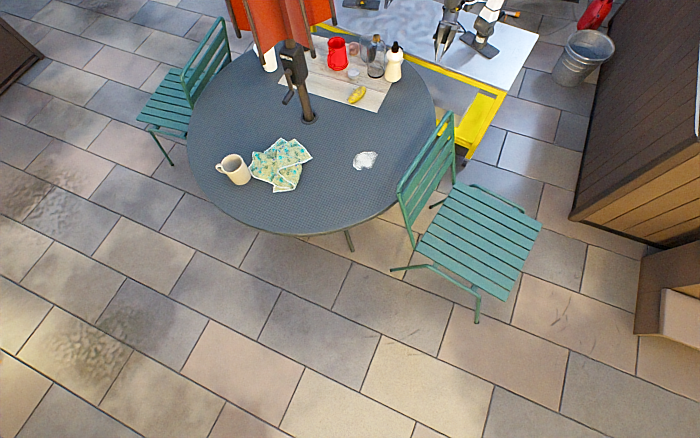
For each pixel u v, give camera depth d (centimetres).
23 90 249.7
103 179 213.1
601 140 179.3
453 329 164.0
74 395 162.7
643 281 164.3
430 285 173.4
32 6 290.6
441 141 114.6
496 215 138.7
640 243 175.2
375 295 173.1
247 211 117.1
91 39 268.7
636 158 141.4
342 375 158.9
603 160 168.7
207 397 158.5
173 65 251.0
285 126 131.1
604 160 167.6
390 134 126.5
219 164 115.6
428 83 186.9
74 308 180.1
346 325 168.0
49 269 190.2
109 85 246.6
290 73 104.1
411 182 107.0
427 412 150.5
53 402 161.9
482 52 147.2
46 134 231.8
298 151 123.8
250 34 259.4
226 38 149.3
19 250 196.2
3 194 212.9
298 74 105.7
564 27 241.6
